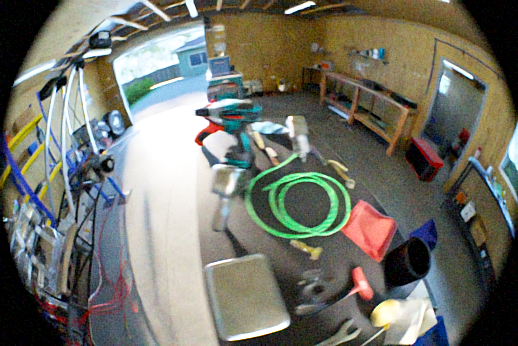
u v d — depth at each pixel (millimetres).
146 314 642
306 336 185
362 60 2373
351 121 2765
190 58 10105
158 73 11096
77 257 498
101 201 1503
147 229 1276
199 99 4541
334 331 181
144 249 1107
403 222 1161
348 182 479
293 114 3120
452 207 864
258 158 615
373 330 150
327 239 359
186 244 1199
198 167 591
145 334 488
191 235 1269
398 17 893
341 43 2676
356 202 434
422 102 1427
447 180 1203
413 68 1307
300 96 4184
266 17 2858
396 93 1757
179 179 1817
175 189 1693
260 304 251
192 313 751
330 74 2795
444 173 1599
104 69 2098
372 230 347
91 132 1007
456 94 1252
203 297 865
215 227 361
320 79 4125
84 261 510
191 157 2146
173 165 2033
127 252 1043
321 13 2515
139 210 1447
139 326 526
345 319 197
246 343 181
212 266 312
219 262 308
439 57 665
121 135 3272
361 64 2442
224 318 224
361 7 1233
